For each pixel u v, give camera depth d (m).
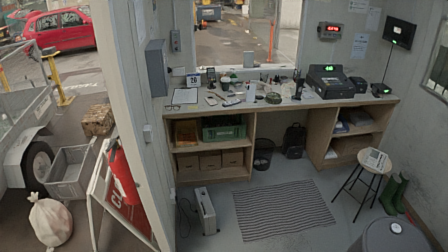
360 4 2.065
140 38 1.142
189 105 1.957
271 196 2.301
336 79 2.089
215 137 2.203
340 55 2.373
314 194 2.301
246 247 1.852
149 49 1.274
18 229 1.807
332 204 2.188
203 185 2.438
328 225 1.979
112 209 1.409
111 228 1.960
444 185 1.602
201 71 2.313
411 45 1.817
